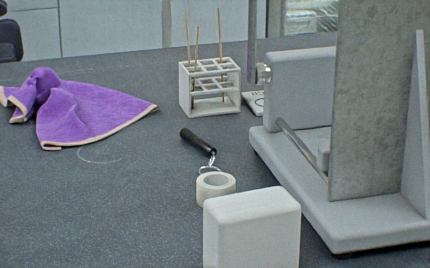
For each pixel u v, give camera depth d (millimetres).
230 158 1115
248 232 850
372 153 948
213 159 1101
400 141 952
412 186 947
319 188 985
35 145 1142
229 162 1105
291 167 1027
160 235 958
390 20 894
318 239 953
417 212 941
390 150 953
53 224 976
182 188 1047
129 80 1332
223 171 1085
